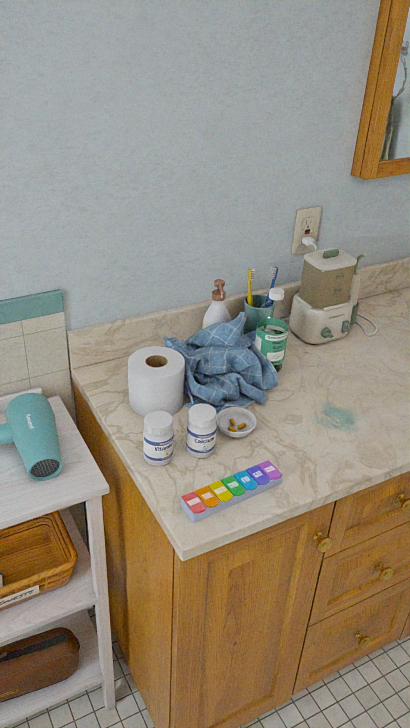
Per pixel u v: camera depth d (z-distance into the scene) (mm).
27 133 1111
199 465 1162
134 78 1149
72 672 1516
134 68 1140
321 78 1332
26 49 1042
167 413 1139
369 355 1491
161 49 1145
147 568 1232
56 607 1348
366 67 1370
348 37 1311
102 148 1188
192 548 1011
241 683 1400
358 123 1437
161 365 1284
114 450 1245
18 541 1474
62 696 1503
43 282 1273
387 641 1681
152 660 1375
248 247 1472
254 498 1100
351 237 1612
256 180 1387
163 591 1169
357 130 1446
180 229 1360
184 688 1286
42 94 1090
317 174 1457
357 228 1605
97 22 1072
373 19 1317
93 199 1232
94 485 1191
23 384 1367
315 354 1485
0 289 1238
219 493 1071
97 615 1416
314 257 1449
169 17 1123
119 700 1660
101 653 1490
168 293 1433
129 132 1197
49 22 1038
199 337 1389
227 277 1489
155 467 1152
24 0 1005
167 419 1125
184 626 1163
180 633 1169
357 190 1540
